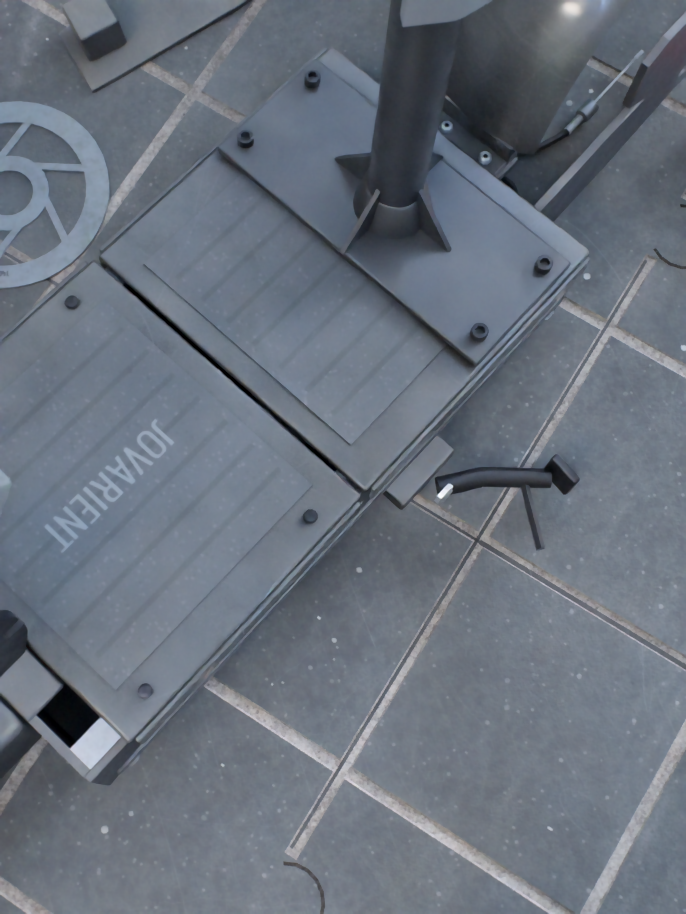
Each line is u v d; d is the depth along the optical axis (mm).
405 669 688
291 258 657
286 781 674
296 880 661
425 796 670
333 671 688
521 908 654
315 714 682
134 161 769
